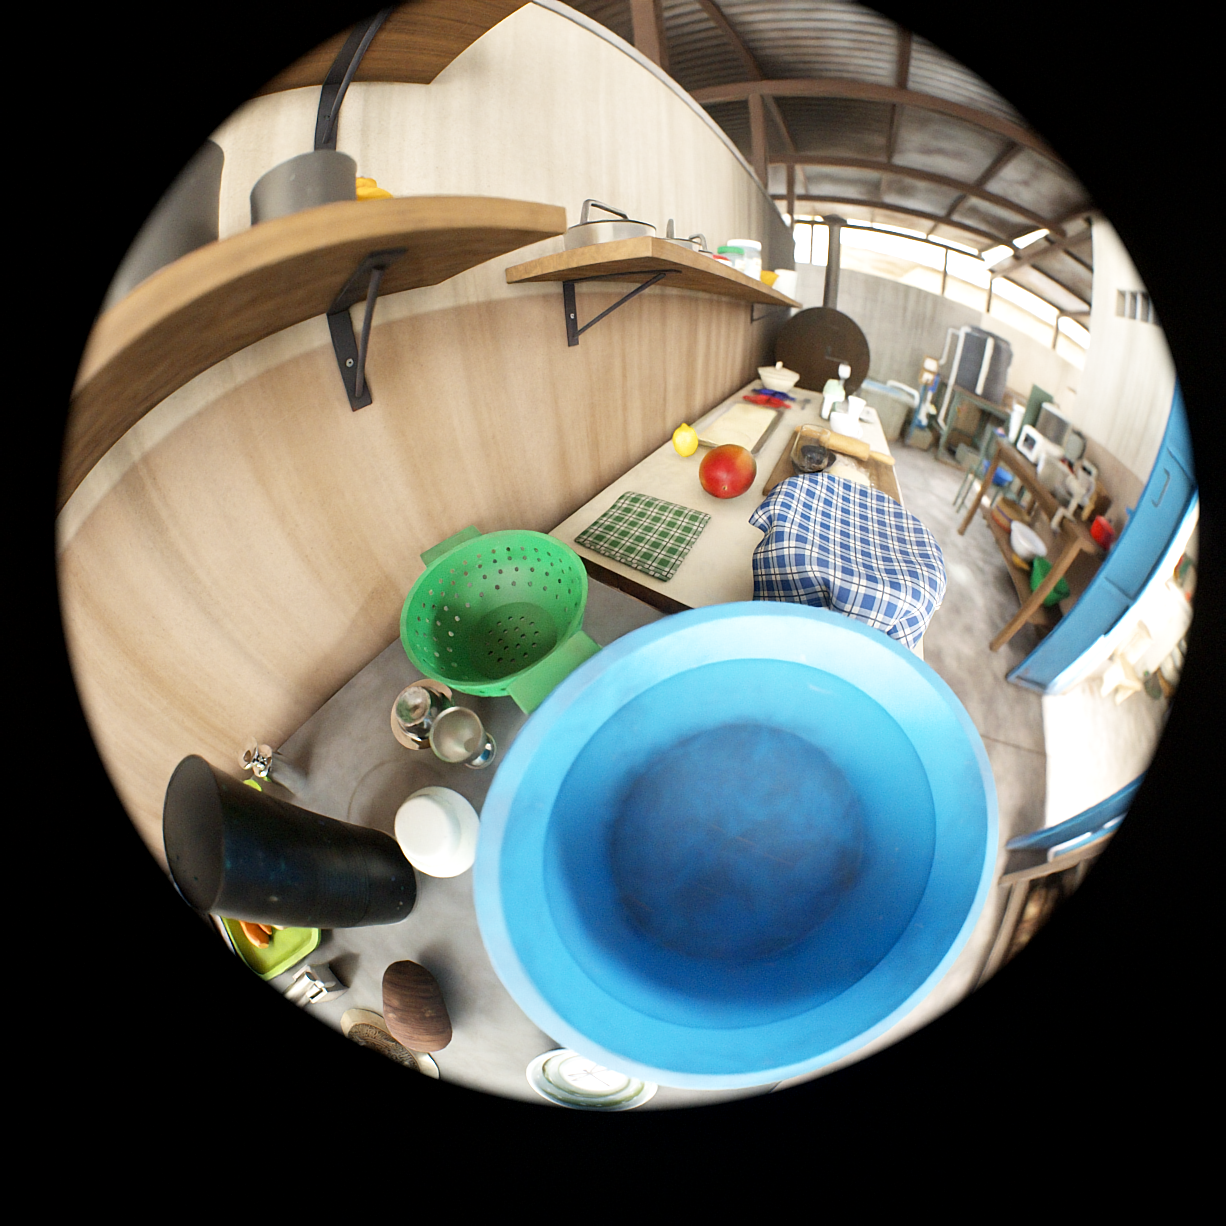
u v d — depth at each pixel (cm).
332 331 19.1
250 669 18.2
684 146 43.8
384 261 11.3
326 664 27.7
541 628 35.8
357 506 28.3
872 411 119.3
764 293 59.0
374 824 17.1
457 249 15.1
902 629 28.7
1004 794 42.4
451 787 22.0
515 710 28.9
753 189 81.9
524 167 24.9
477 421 38.8
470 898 13.9
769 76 45.2
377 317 22.6
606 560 50.3
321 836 8.9
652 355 67.9
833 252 116.2
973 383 204.1
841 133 77.2
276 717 20.9
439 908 12.3
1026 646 88.1
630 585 48.1
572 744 18.6
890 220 188.2
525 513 52.4
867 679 20.2
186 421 9.2
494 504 46.1
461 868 14.4
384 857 12.7
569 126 24.4
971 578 135.6
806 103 59.9
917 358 276.3
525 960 6.2
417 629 28.6
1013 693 73.5
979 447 265.0
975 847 5.9
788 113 75.5
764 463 74.6
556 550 36.1
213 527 13.9
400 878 12.3
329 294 13.2
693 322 78.7
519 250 32.1
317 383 20.2
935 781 12.5
